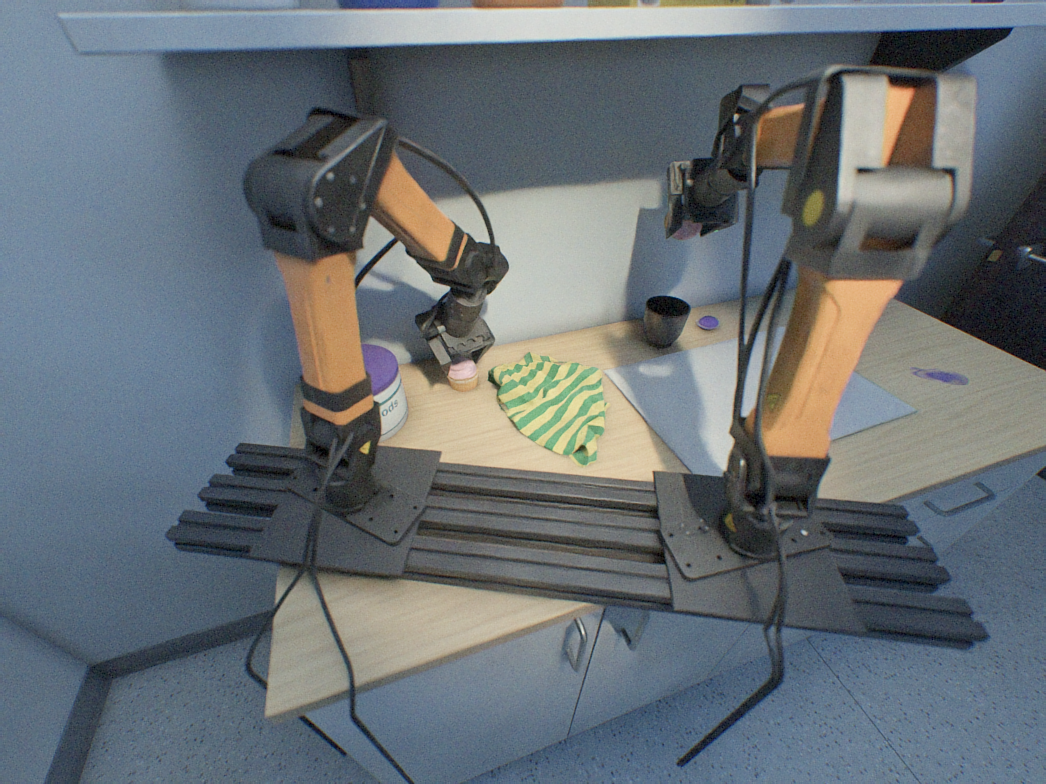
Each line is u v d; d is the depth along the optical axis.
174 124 0.576
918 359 0.891
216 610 1.231
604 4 0.541
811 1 0.564
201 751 1.133
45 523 0.887
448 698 0.636
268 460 0.656
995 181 1.131
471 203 0.756
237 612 1.267
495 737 0.859
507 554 0.533
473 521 0.570
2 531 0.868
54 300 0.656
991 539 1.557
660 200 0.866
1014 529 1.586
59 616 1.059
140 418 0.812
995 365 0.872
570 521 0.571
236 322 0.758
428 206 0.508
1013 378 0.840
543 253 0.858
